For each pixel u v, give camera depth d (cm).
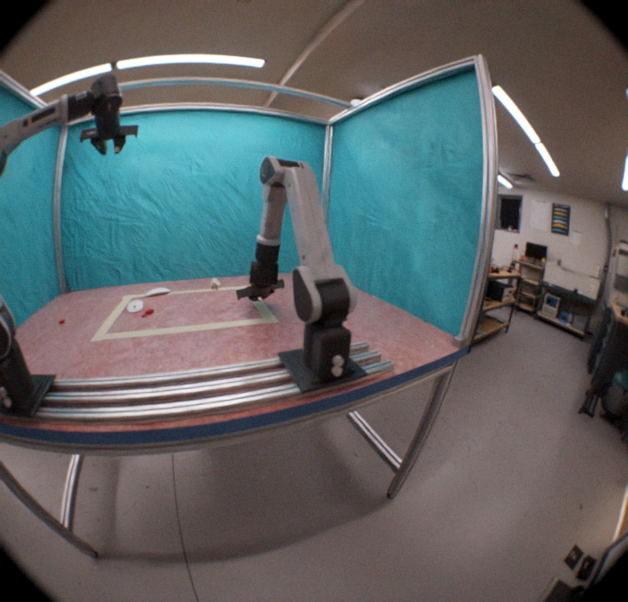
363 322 72.4
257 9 67.8
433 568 46.5
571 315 264.7
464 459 99.6
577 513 35.2
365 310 82.4
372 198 93.3
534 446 93.6
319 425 130.7
